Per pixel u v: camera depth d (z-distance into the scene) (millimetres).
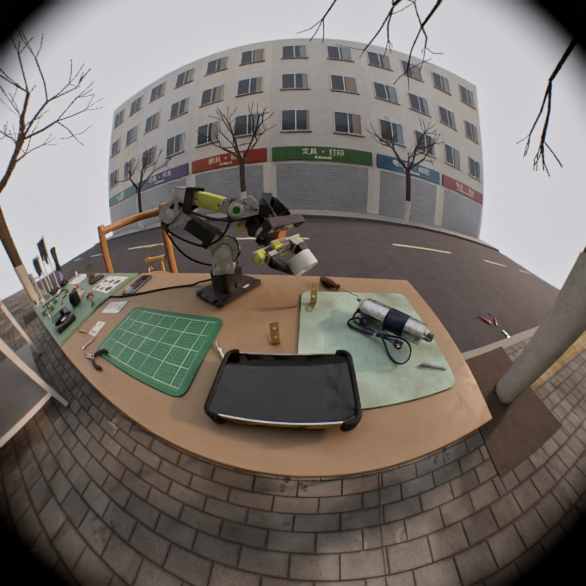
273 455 177
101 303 490
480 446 312
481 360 887
